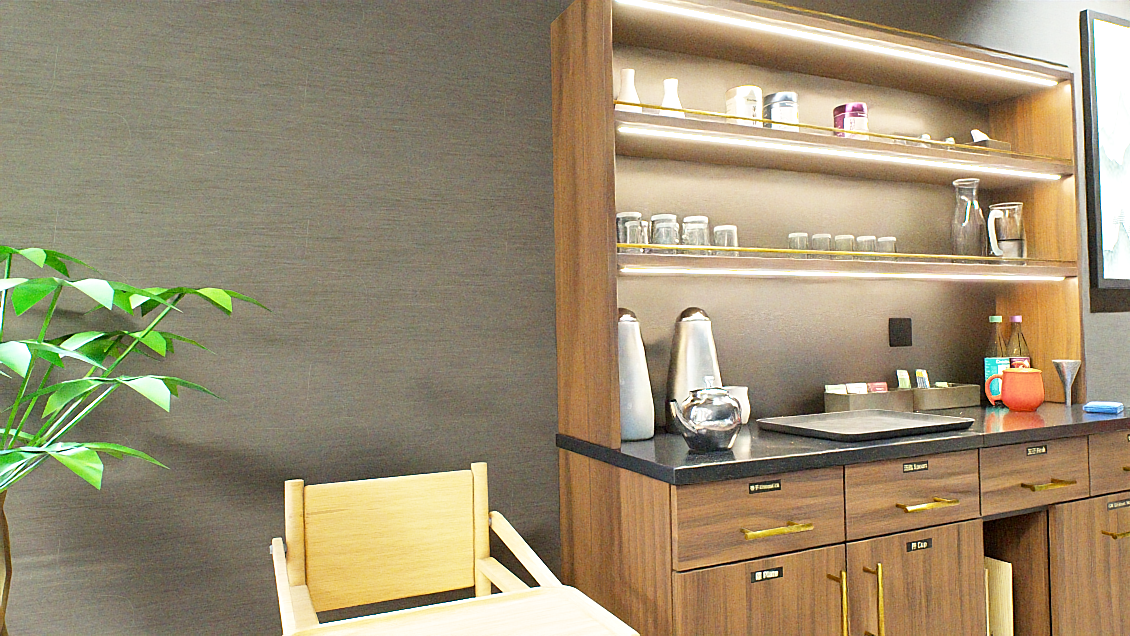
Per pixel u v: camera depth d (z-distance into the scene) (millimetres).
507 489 1691
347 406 1551
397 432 1592
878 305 2165
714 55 1922
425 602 1607
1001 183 2280
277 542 1291
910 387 2125
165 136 1425
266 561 1477
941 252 2281
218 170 1462
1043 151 2232
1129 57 2702
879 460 1490
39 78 1342
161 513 1404
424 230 1629
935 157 1913
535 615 1105
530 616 1101
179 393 1422
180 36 1440
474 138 1683
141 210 1404
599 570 1553
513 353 1707
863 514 1467
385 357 1586
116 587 1370
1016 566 1781
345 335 1553
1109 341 2648
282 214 1509
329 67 1555
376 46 1597
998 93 2278
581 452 1609
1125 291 2697
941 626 1549
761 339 1985
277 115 1510
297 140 1525
